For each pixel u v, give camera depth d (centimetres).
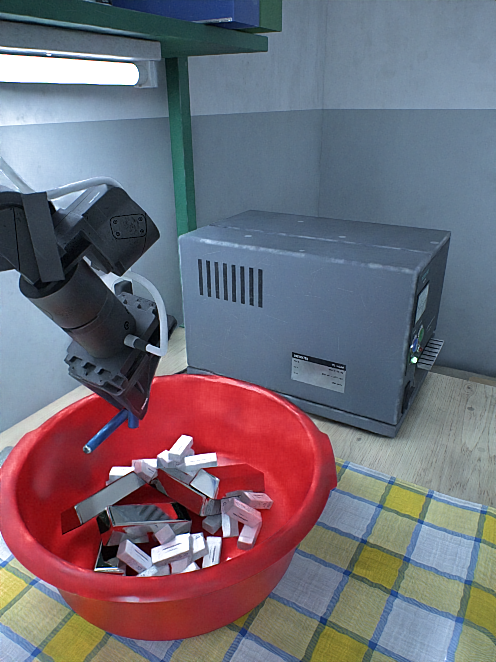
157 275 120.3
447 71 159.8
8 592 59.7
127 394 48.9
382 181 182.5
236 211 145.7
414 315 75.5
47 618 56.6
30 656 52.7
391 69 167.6
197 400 78.8
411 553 64.2
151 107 107.2
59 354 98.8
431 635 54.3
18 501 55.3
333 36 172.8
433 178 173.5
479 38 152.4
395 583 60.3
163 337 46.1
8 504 53.5
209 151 128.4
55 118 87.4
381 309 77.0
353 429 88.7
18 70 57.3
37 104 83.8
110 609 49.7
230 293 90.5
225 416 78.4
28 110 82.6
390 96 170.8
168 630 51.1
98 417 73.8
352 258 77.6
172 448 75.0
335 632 54.8
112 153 100.3
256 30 87.7
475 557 63.0
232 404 77.4
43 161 87.0
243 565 46.5
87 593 44.7
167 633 51.4
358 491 74.5
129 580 44.9
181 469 75.7
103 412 74.3
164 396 78.3
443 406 95.0
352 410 86.5
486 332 183.6
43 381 96.7
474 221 171.9
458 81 159.3
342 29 170.6
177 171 113.9
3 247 36.0
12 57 56.9
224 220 102.7
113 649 53.3
